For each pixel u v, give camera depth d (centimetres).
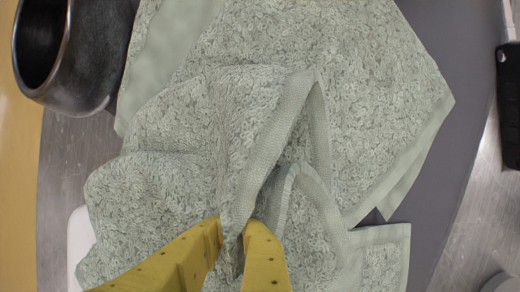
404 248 15.4
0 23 127.0
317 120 11.8
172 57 16.0
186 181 12.4
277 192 11.0
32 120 124.5
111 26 13.7
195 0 15.3
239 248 10.6
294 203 12.4
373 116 13.4
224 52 14.5
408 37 13.9
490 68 14.5
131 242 13.8
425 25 15.0
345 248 11.6
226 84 11.4
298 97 9.8
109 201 13.1
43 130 20.1
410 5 15.1
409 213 16.0
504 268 15.4
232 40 14.2
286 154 12.8
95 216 13.3
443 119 14.1
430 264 15.9
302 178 11.7
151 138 13.5
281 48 13.4
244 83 10.8
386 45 13.6
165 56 15.7
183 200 12.0
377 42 13.5
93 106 15.2
